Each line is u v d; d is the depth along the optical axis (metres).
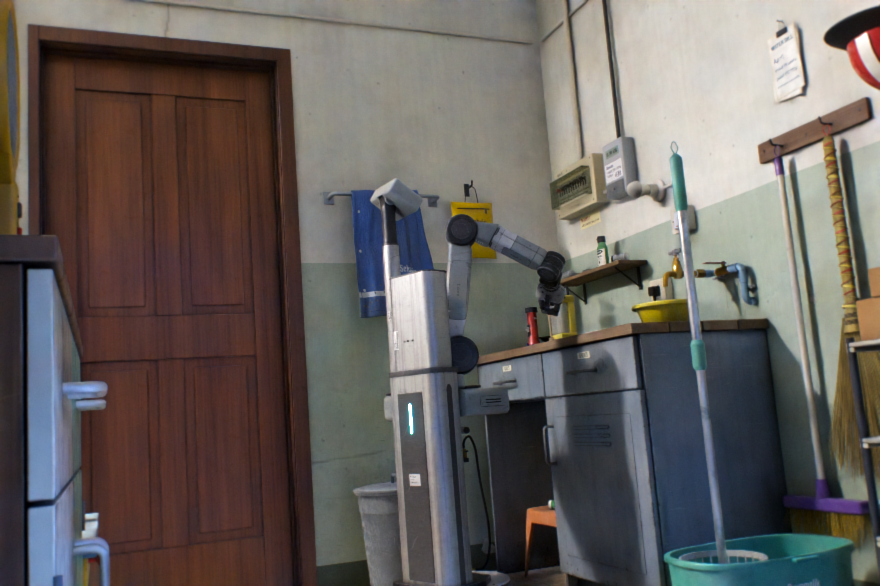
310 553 3.028
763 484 2.408
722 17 2.662
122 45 3.067
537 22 3.780
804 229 2.366
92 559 1.611
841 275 2.194
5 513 0.579
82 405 1.084
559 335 3.181
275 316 3.214
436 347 2.389
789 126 2.411
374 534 2.858
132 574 2.888
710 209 2.729
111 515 2.897
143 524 2.930
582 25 3.430
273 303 3.219
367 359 3.236
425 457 2.348
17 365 0.596
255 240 3.232
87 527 1.620
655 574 2.252
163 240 3.104
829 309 2.289
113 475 2.919
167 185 3.142
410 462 2.393
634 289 3.124
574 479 2.629
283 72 3.282
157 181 3.130
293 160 3.240
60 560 0.651
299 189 3.243
